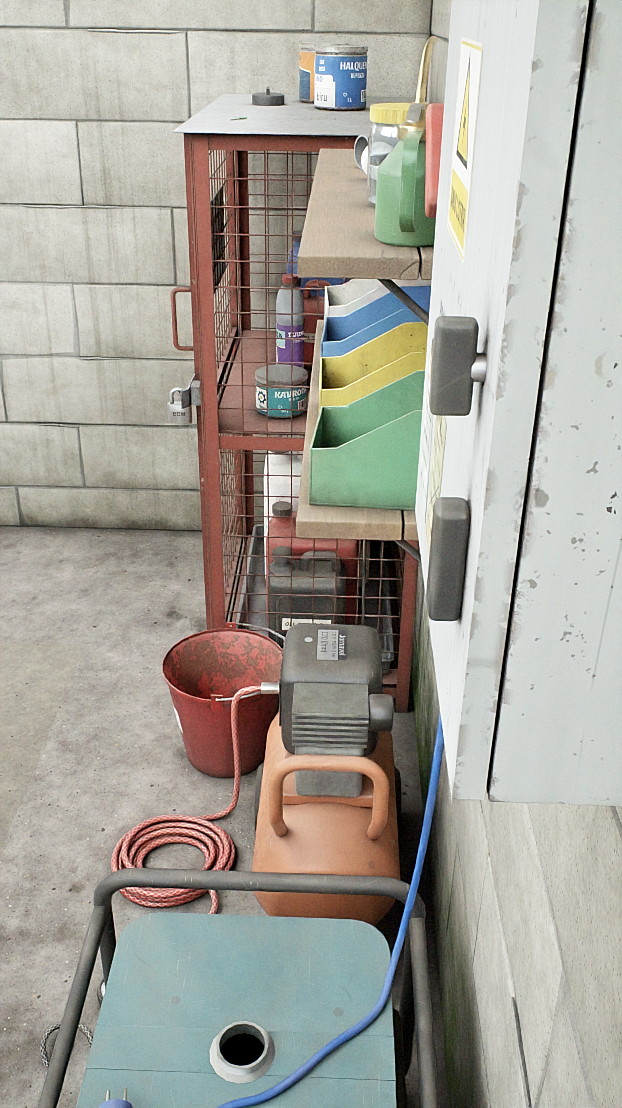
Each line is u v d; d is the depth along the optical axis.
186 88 2.534
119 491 3.102
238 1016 1.179
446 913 1.628
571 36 0.327
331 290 1.735
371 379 1.263
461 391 0.423
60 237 2.727
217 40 2.479
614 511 0.411
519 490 0.407
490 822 1.220
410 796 2.123
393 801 1.753
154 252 2.739
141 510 3.133
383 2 2.425
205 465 2.073
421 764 2.133
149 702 2.395
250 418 2.122
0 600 2.790
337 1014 1.183
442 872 1.700
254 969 1.236
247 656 2.246
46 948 1.772
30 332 2.862
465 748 0.475
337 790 1.614
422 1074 1.141
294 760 1.365
